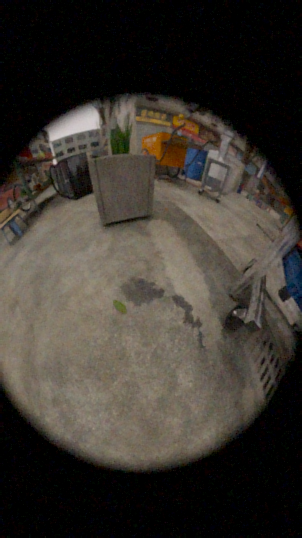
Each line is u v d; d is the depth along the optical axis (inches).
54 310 15.61
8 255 24.69
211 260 22.21
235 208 51.55
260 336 12.92
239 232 32.06
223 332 14.17
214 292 17.99
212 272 20.41
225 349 12.75
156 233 26.22
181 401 9.70
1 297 15.61
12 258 23.45
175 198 42.44
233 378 10.20
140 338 14.29
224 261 22.37
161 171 81.54
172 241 24.80
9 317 13.51
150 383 11.20
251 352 11.77
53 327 14.11
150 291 18.02
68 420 7.35
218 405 8.55
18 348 11.00
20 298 16.12
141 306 16.69
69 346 12.98
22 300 15.93
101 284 18.53
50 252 23.33
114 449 6.01
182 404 9.47
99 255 22.11
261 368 9.79
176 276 19.63
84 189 43.65
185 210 35.55
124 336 14.37
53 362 11.36
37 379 9.38
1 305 14.51
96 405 9.25
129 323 15.34
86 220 30.65
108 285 18.46
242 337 13.31
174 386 10.86
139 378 11.54
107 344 13.69
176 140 30.75
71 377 10.75
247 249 26.50
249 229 36.21
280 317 8.90
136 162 16.58
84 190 44.01
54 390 9.24
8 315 13.68
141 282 18.86
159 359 12.82
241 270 21.25
